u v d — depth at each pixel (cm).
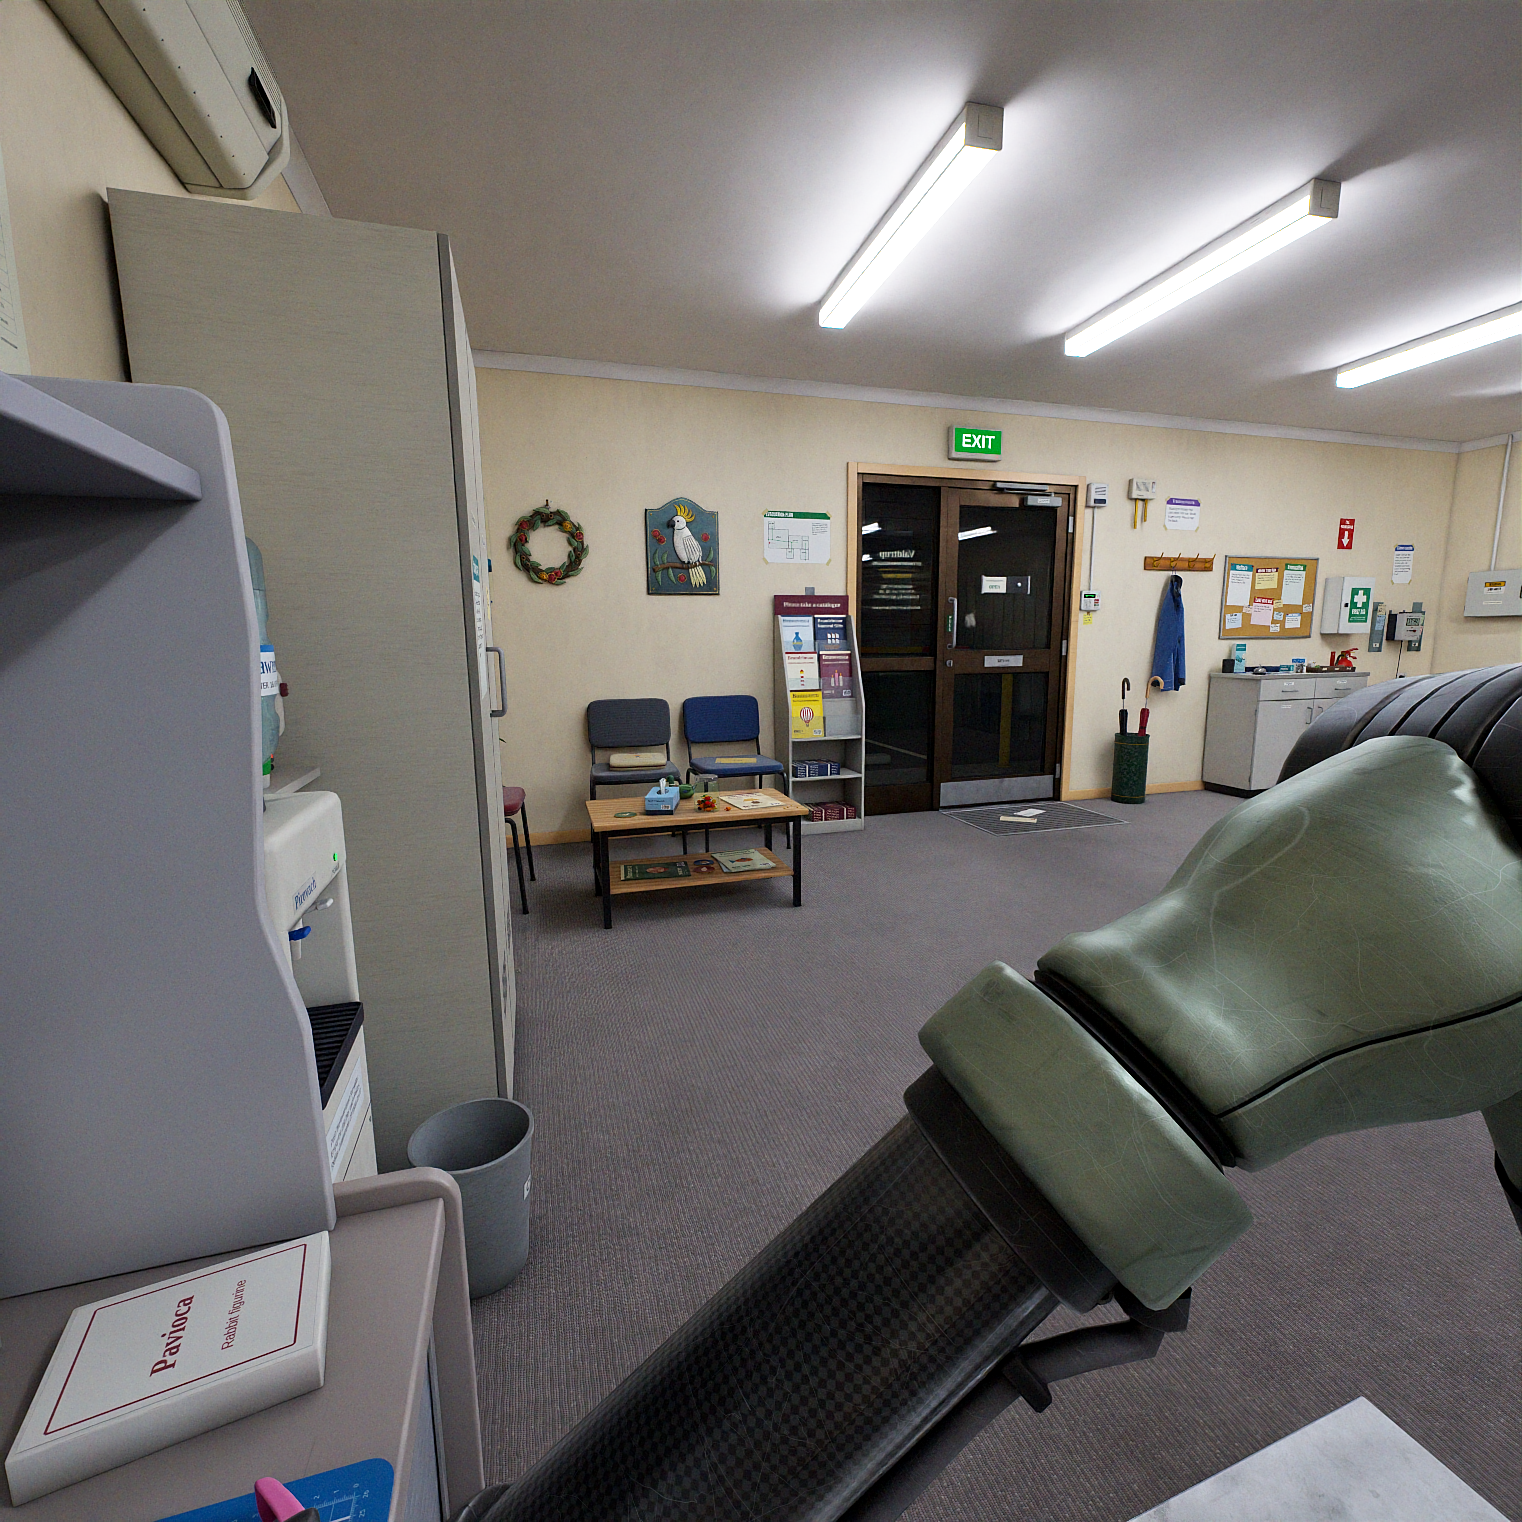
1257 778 534.5
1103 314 345.7
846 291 303.7
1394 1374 119.7
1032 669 518.6
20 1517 42.0
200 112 138.0
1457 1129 178.6
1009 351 395.6
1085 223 273.6
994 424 481.8
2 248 100.3
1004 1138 12.7
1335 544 579.3
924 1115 14.3
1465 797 13.4
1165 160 237.8
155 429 50.9
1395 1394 116.6
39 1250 56.1
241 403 133.6
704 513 435.5
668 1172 166.8
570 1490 13.6
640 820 306.1
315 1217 61.6
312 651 142.5
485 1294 135.3
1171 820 479.5
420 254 138.1
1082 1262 12.7
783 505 449.9
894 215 258.2
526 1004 244.7
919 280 316.0
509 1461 108.3
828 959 276.8
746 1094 195.1
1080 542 510.9
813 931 303.4
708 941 294.4
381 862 151.6
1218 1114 12.7
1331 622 579.0
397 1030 157.3
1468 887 12.5
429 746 151.0
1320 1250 143.9
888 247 268.5
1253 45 191.7
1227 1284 136.6
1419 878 12.7
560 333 366.7
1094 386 452.3
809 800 479.2
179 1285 53.5
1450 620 614.1
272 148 161.5
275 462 136.4
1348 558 585.2
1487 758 13.7
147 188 142.6
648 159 234.8
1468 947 12.2
